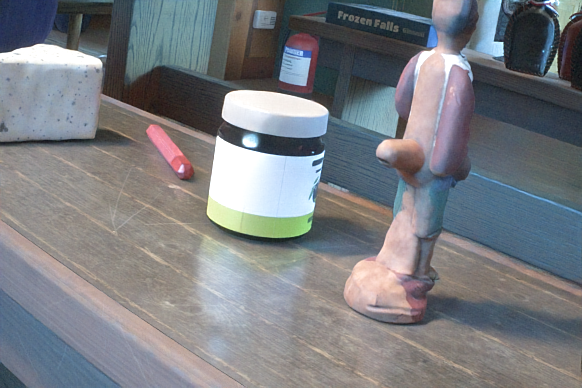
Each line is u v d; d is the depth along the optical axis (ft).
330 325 1.332
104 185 1.800
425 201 1.353
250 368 1.154
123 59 4.900
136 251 1.481
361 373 1.194
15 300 1.434
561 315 1.529
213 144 2.294
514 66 5.673
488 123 11.905
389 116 7.162
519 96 5.599
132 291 1.320
